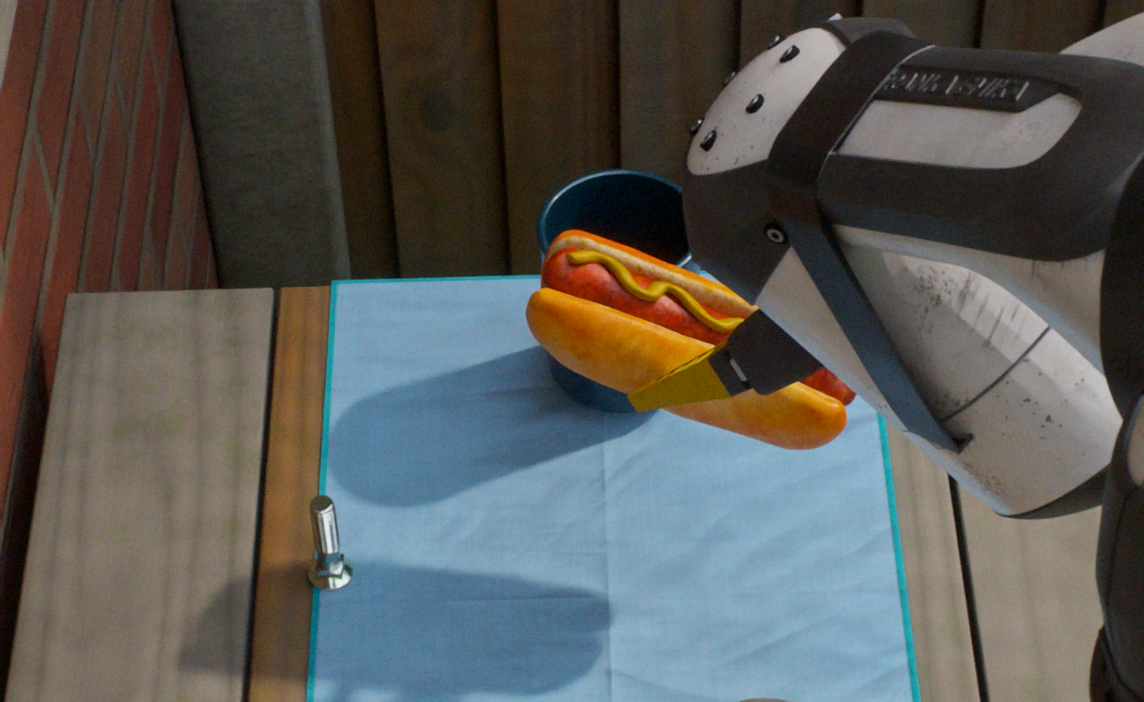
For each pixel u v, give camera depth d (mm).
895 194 758
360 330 1394
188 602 1279
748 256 847
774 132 834
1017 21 1997
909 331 847
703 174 859
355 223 2142
